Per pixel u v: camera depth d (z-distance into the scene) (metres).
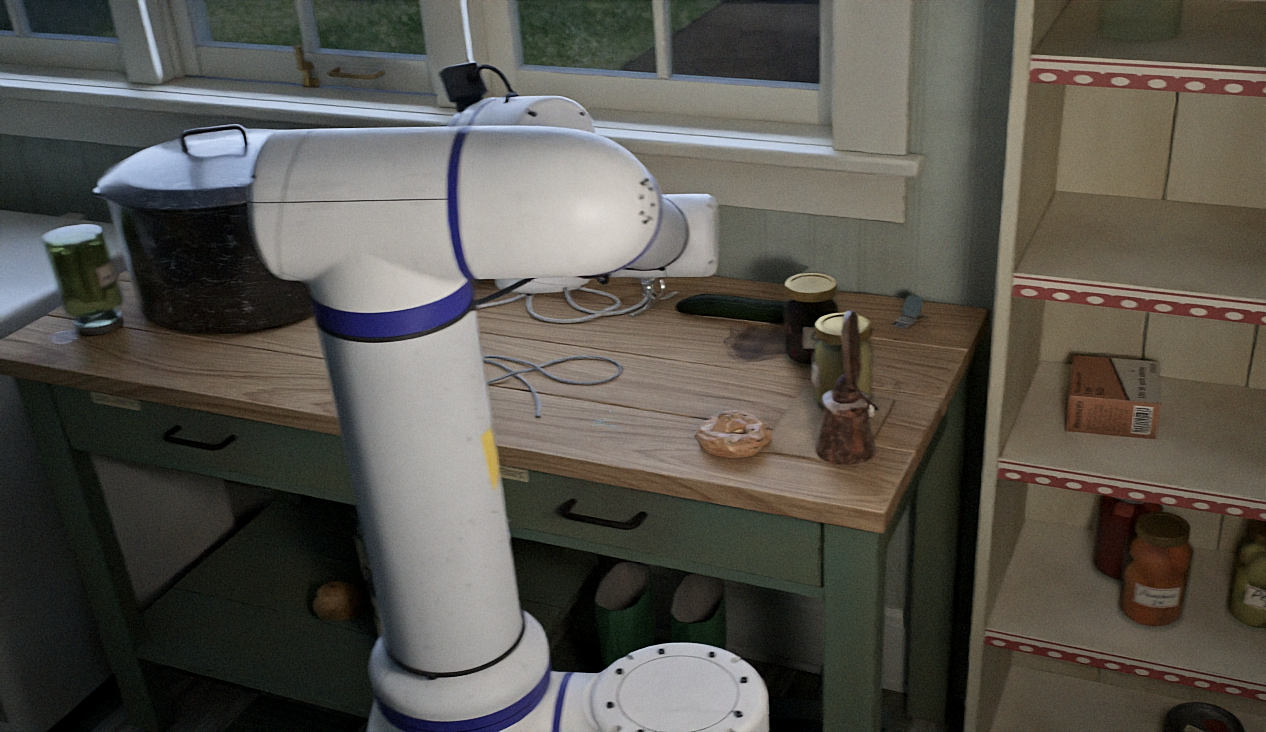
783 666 2.700
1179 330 2.050
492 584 1.193
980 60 1.998
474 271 1.011
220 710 2.670
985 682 2.183
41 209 2.890
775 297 2.229
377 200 0.981
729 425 1.839
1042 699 2.390
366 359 1.049
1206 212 1.913
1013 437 1.961
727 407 1.925
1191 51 1.608
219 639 2.529
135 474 2.672
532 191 0.969
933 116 2.065
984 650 2.109
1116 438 1.945
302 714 2.649
